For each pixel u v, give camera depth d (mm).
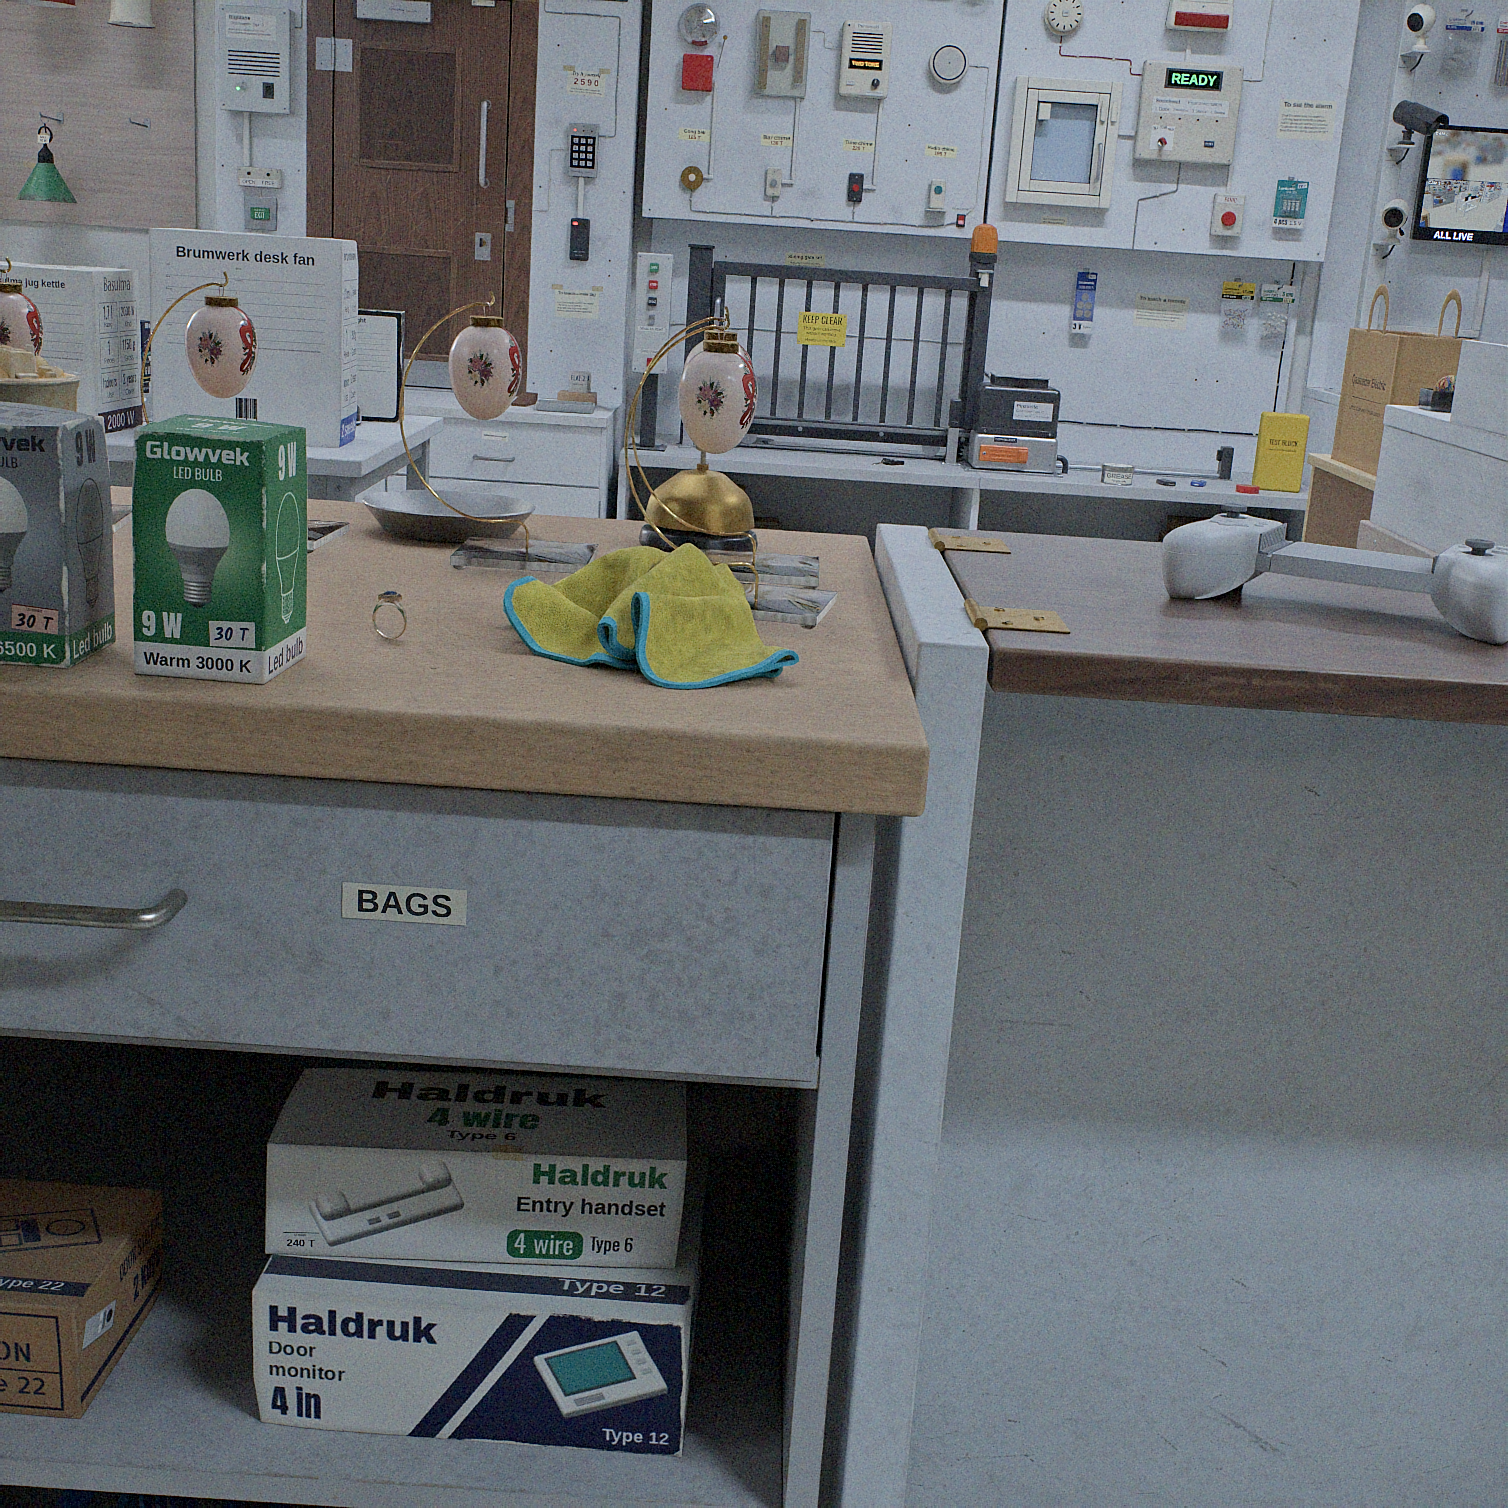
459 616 1093
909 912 1047
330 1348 1058
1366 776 1445
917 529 1412
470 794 903
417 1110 1122
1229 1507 1616
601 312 5198
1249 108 5050
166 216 5299
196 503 886
